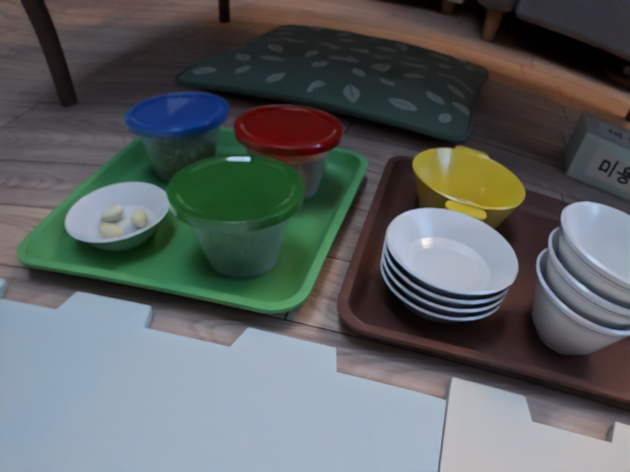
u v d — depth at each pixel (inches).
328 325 13.08
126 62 22.60
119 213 13.20
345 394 11.45
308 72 19.78
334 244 15.10
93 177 13.91
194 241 13.87
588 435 12.78
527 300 15.27
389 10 39.87
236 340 11.72
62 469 9.05
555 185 21.03
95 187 14.00
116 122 17.88
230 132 16.85
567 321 12.05
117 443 9.63
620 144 19.88
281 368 11.51
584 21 32.85
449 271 13.21
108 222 13.40
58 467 9.05
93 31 26.21
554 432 12.09
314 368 11.69
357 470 10.42
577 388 12.65
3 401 9.52
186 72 19.51
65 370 10.30
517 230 17.62
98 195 13.12
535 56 38.62
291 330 12.73
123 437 9.73
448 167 16.94
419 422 11.42
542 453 11.65
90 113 18.23
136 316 11.55
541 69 35.48
